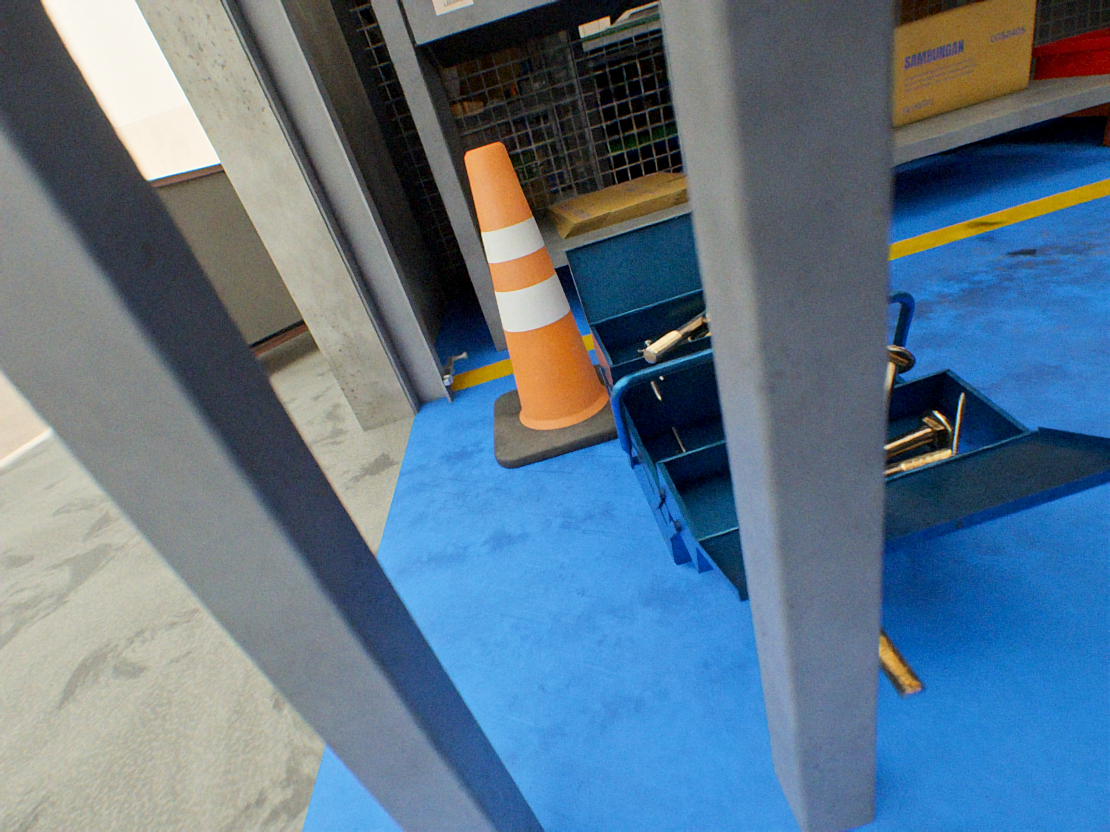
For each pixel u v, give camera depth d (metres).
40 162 0.140
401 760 0.272
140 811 0.528
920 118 1.474
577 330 0.903
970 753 0.385
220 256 1.636
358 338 1.086
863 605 0.255
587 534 0.699
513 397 1.069
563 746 0.470
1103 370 0.696
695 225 0.206
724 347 0.217
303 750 0.537
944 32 1.380
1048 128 1.829
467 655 0.584
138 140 9.792
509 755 0.476
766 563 0.252
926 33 1.378
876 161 0.160
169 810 0.520
